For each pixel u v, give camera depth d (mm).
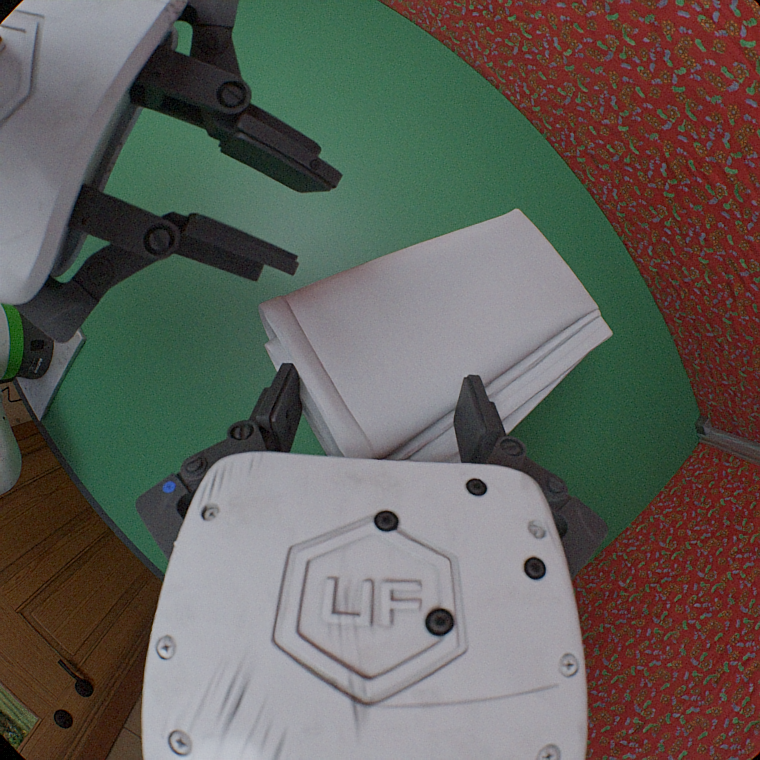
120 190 369
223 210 391
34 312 59
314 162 87
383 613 53
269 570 59
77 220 54
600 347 450
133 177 368
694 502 417
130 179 368
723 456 421
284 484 78
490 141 396
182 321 411
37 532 689
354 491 78
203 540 63
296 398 148
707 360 398
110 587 828
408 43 360
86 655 534
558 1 176
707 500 395
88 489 438
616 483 490
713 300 321
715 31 79
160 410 427
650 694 224
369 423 142
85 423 421
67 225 53
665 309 433
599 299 439
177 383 423
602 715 247
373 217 407
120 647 667
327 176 92
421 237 414
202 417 432
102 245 381
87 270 65
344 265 414
